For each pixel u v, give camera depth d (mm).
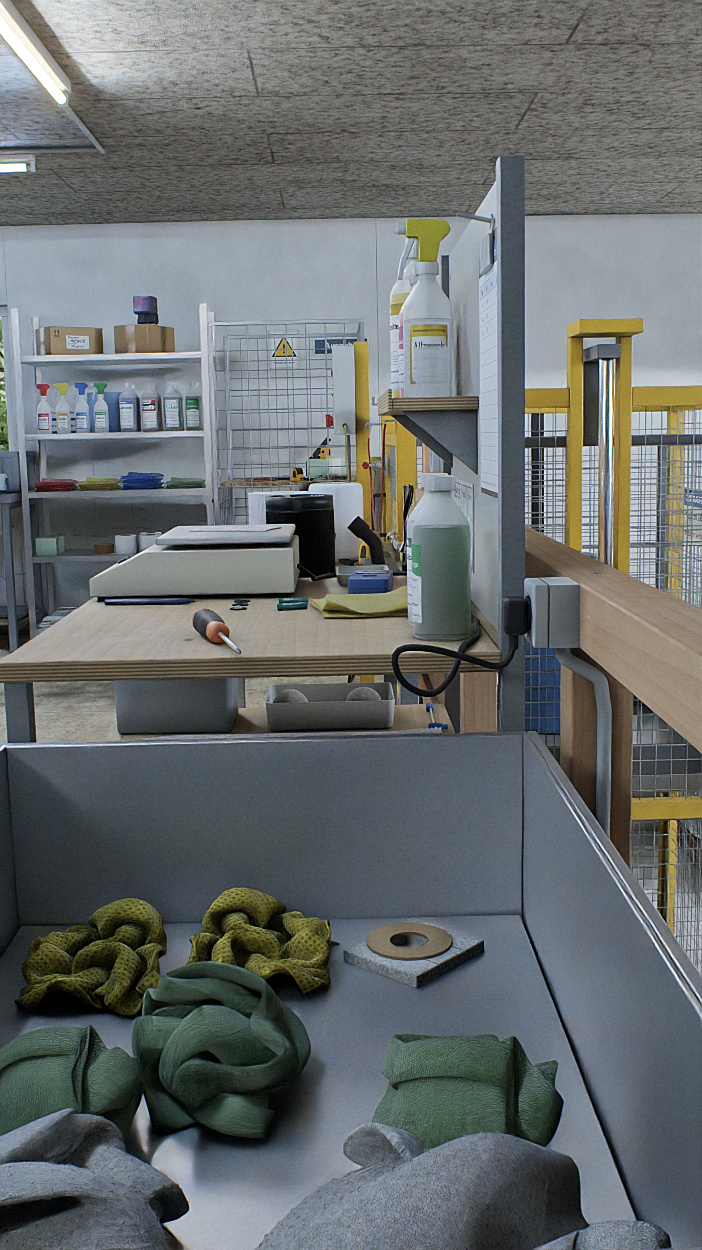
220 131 4835
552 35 3727
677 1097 764
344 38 3722
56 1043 924
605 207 6661
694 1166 727
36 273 6873
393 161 5441
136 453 7038
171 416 6377
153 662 1407
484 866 1411
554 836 1197
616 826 1378
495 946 1328
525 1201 730
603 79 4209
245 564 1900
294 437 6474
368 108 4540
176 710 2021
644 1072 849
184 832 1400
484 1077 891
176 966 1294
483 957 1301
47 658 1423
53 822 1396
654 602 1139
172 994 1073
